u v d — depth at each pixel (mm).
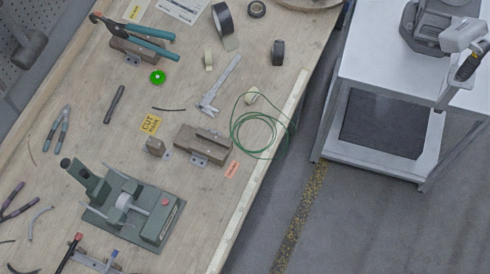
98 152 1712
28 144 1713
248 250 2516
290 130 2685
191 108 1774
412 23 1920
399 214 2595
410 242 2548
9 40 1470
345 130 2468
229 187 1681
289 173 2655
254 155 1721
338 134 2570
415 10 1951
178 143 1697
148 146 1660
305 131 2737
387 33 1967
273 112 1776
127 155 1711
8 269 1577
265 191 2620
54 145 1717
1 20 1408
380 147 2507
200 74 1820
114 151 1714
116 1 1915
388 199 2620
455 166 2689
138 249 1606
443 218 2593
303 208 2593
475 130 1975
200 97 1789
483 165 2694
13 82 1562
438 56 1925
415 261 2517
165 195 1579
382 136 2462
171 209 1566
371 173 2665
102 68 1819
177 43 1860
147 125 1748
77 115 1755
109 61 1829
